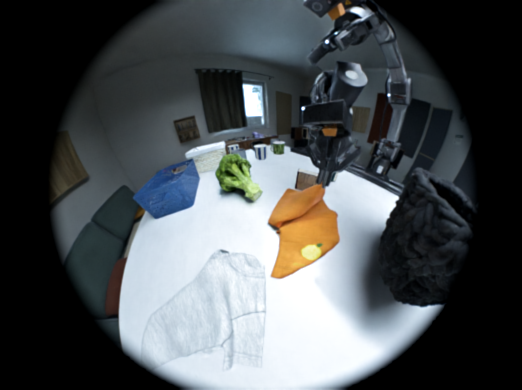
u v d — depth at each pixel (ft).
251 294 0.377
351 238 0.564
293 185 1.201
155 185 0.992
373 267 0.351
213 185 1.335
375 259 0.384
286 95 6.642
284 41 2.290
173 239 0.639
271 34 1.870
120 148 2.390
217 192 1.187
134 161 3.213
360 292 0.273
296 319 0.257
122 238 1.203
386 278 0.180
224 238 0.682
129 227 1.561
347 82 0.276
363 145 5.652
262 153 1.903
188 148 5.041
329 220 0.641
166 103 3.082
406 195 0.215
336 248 0.535
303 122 0.440
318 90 0.353
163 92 2.677
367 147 5.435
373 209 0.728
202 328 0.185
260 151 1.872
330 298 0.306
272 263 0.525
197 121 4.600
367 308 0.187
